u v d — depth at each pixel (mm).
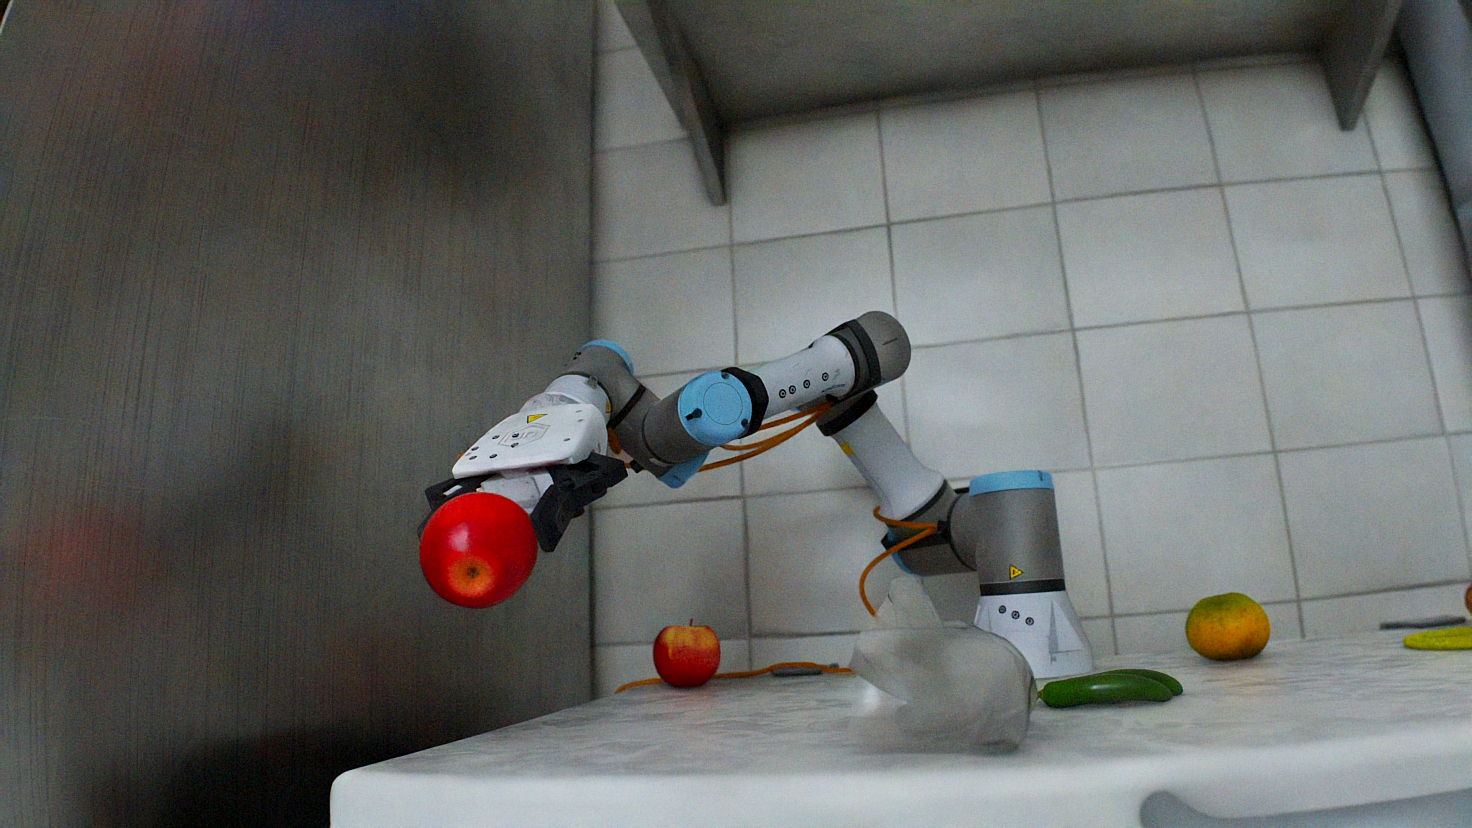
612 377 745
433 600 775
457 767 454
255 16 585
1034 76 1208
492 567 497
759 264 1228
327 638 624
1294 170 1116
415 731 722
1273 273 1092
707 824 396
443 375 830
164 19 495
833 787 392
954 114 1225
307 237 641
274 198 604
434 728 752
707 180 1220
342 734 626
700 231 1258
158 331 489
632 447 767
